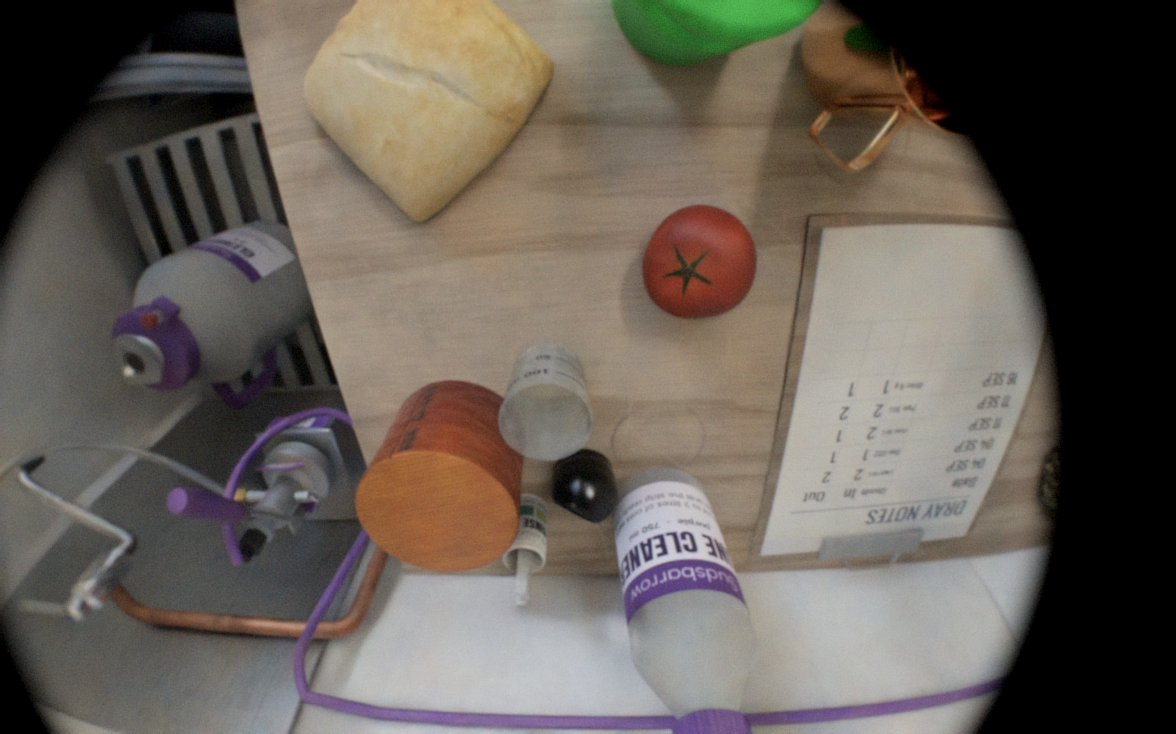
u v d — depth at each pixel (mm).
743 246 242
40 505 615
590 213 287
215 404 880
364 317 337
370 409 382
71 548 568
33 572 532
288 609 469
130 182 668
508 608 460
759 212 277
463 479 293
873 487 383
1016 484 374
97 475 724
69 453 672
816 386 335
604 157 268
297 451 487
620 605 451
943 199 256
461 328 337
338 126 241
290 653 426
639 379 349
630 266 303
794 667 378
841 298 297
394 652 431
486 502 303
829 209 271
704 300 257
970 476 368
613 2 214
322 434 499
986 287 278
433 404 332
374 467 293
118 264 763
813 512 403
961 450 354
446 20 206
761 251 290
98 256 719
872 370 323
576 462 372
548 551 463
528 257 305
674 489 366
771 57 228
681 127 255
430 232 300
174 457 734
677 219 250
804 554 436
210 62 572
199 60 549
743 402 353
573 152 268
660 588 299
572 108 254
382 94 225
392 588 494
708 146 259
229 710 380
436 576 502
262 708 381
